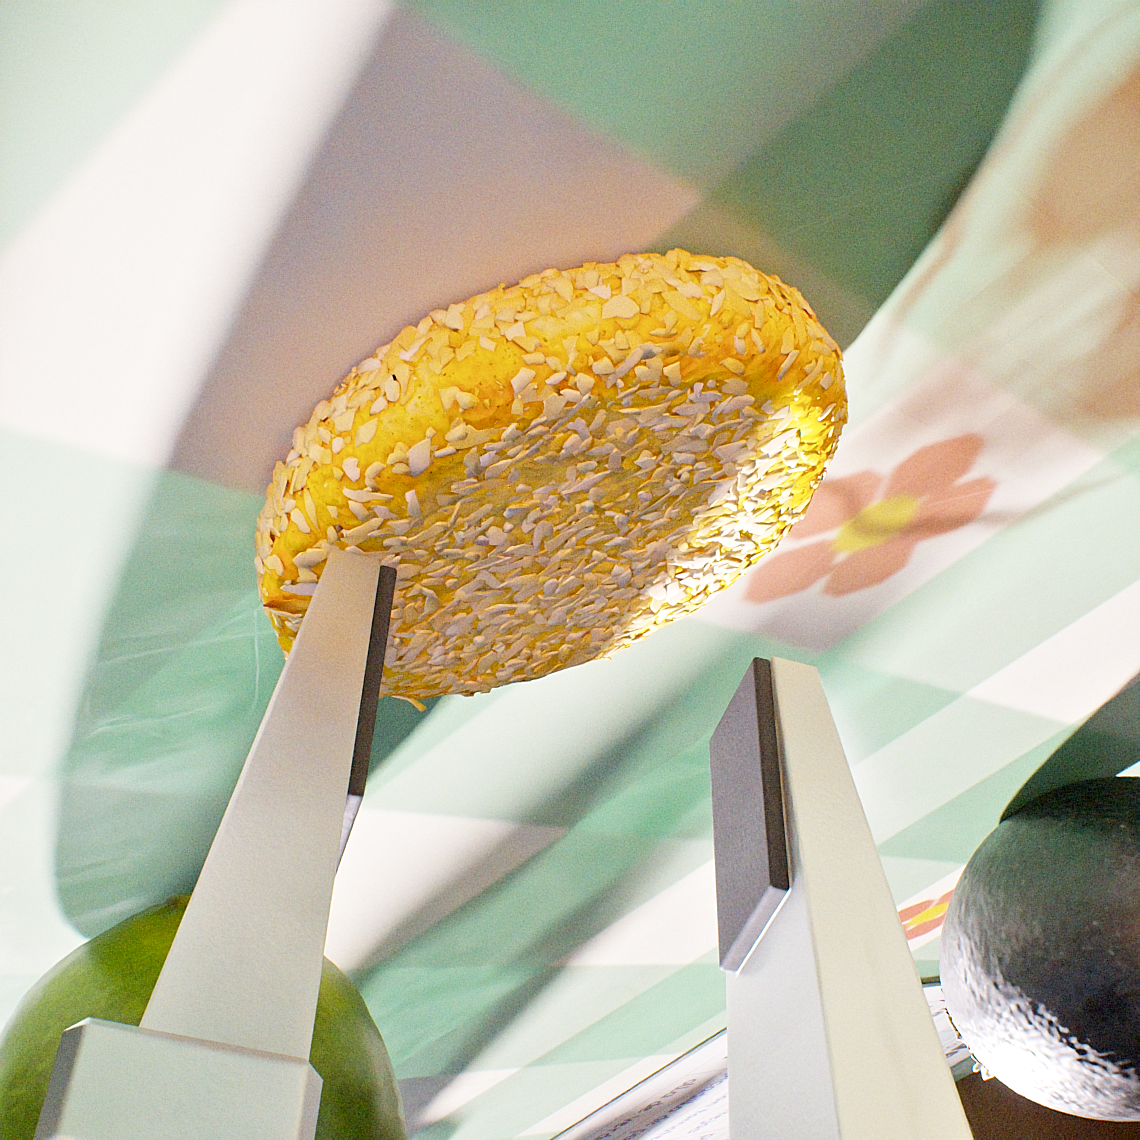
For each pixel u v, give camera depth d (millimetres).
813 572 277
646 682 288
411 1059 429
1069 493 290
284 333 177
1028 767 422
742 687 194
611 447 191
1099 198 214
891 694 339
